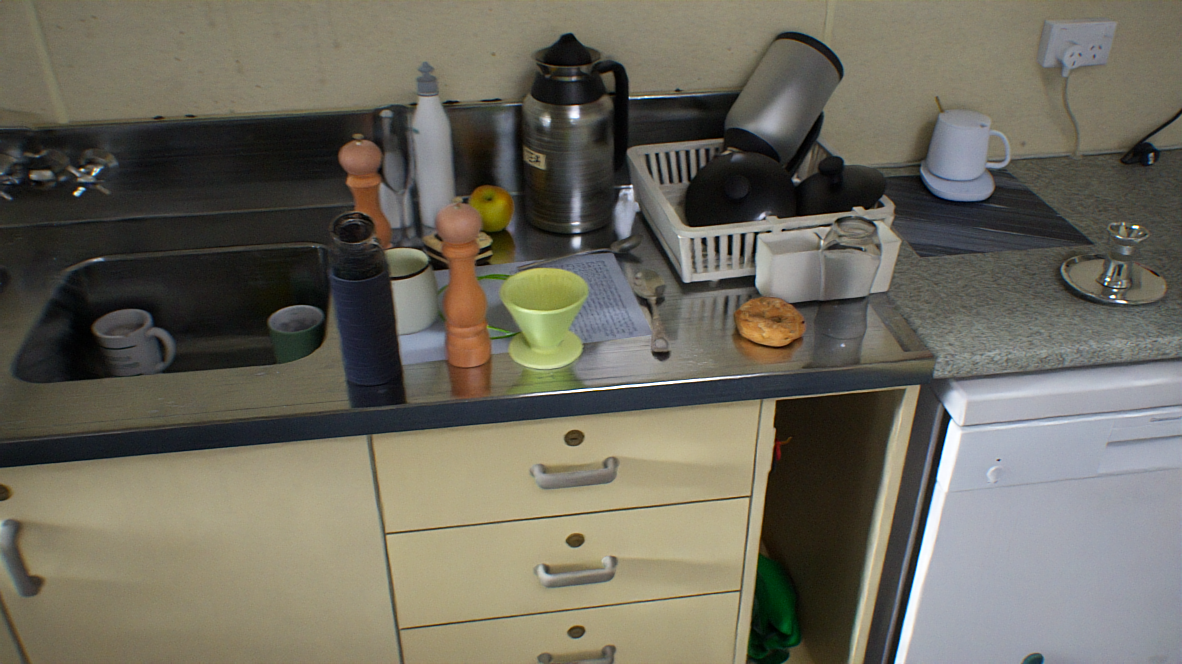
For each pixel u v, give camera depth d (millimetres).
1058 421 1408
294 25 1580
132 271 1608
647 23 1659
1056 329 1400
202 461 1282
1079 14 1759
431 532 1398
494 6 1609
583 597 1507
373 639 1490
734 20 1677
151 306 1641
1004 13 1738
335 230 1211
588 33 1653
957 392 1382
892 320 1420
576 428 1341
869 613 1619
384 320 1262
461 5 1601
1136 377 1402
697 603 1549
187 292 1638
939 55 1761
